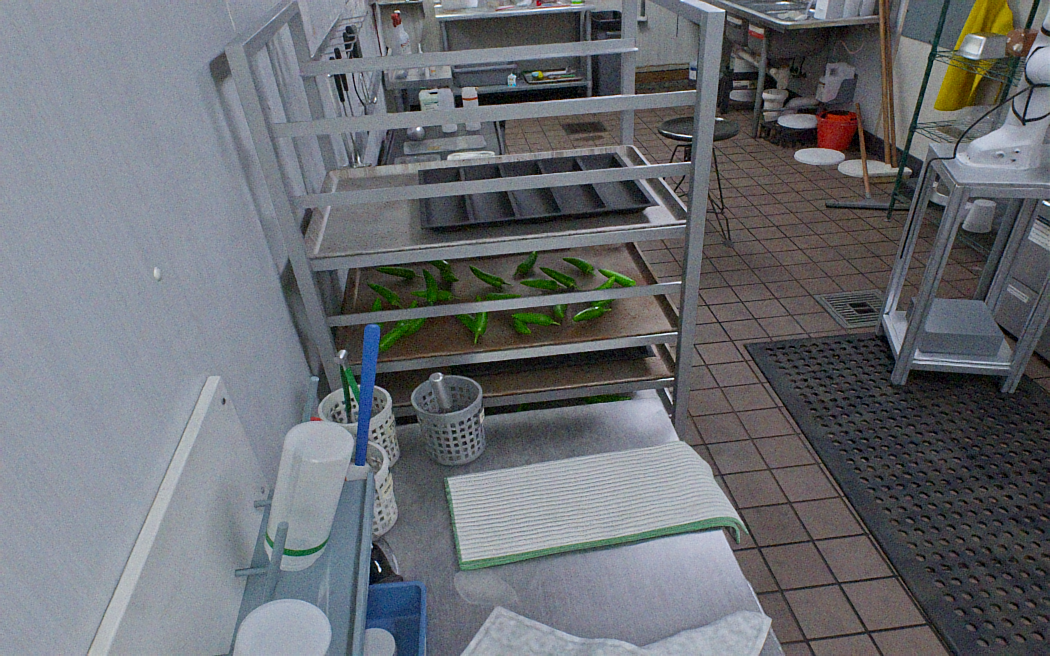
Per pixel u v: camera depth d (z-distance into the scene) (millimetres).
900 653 1784
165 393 724
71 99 619
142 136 751
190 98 907
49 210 564
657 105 1104
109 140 678
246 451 888
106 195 658
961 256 3558
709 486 1142
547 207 1369
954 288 3303
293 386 1208
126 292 671
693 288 1293
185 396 771
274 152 1054
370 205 1437
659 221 1303
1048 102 2107
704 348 2975
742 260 3642
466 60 1466
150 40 806
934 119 4205
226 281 948
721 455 2422
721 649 900
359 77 2257
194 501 719
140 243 714
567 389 1442
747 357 2905
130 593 577
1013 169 2212
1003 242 2870
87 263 610
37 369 522
